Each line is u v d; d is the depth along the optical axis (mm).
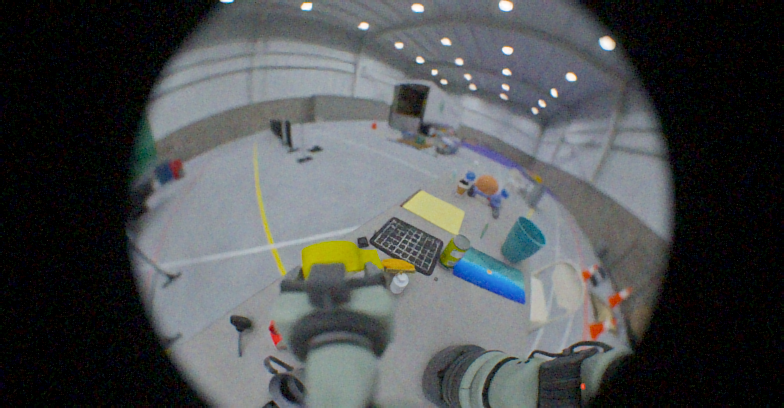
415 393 126
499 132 17070
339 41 5983
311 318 53
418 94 8954
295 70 5549
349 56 7780
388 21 4474
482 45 5111
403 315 290
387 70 11814
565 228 2692
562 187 6243
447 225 595
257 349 102
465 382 90
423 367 183
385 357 197
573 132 4938
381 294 97
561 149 7139
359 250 211
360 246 426
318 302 72
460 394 75
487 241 561
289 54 4180
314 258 134
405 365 185
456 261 381
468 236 568
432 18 3681
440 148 4836
